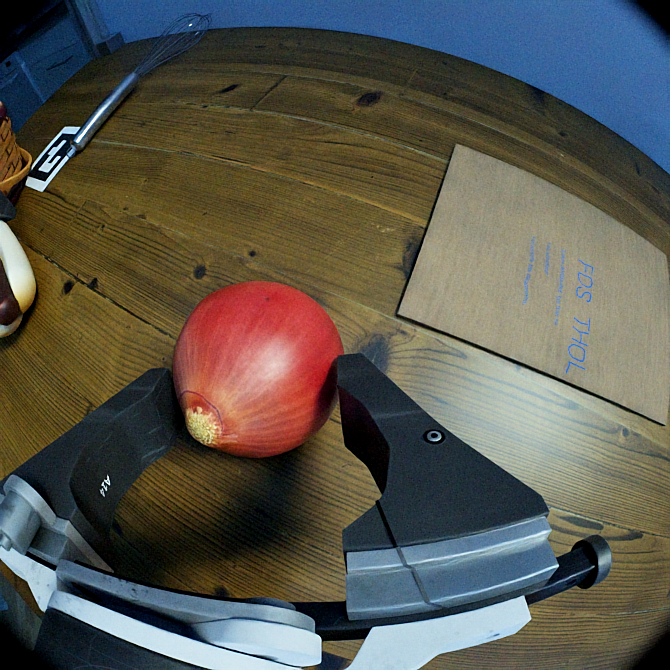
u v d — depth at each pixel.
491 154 0.229
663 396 0.162
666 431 0.157
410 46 0.290
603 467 0.156
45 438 0.172
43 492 0.064
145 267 0.207
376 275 0.198
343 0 0.260
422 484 0.069
